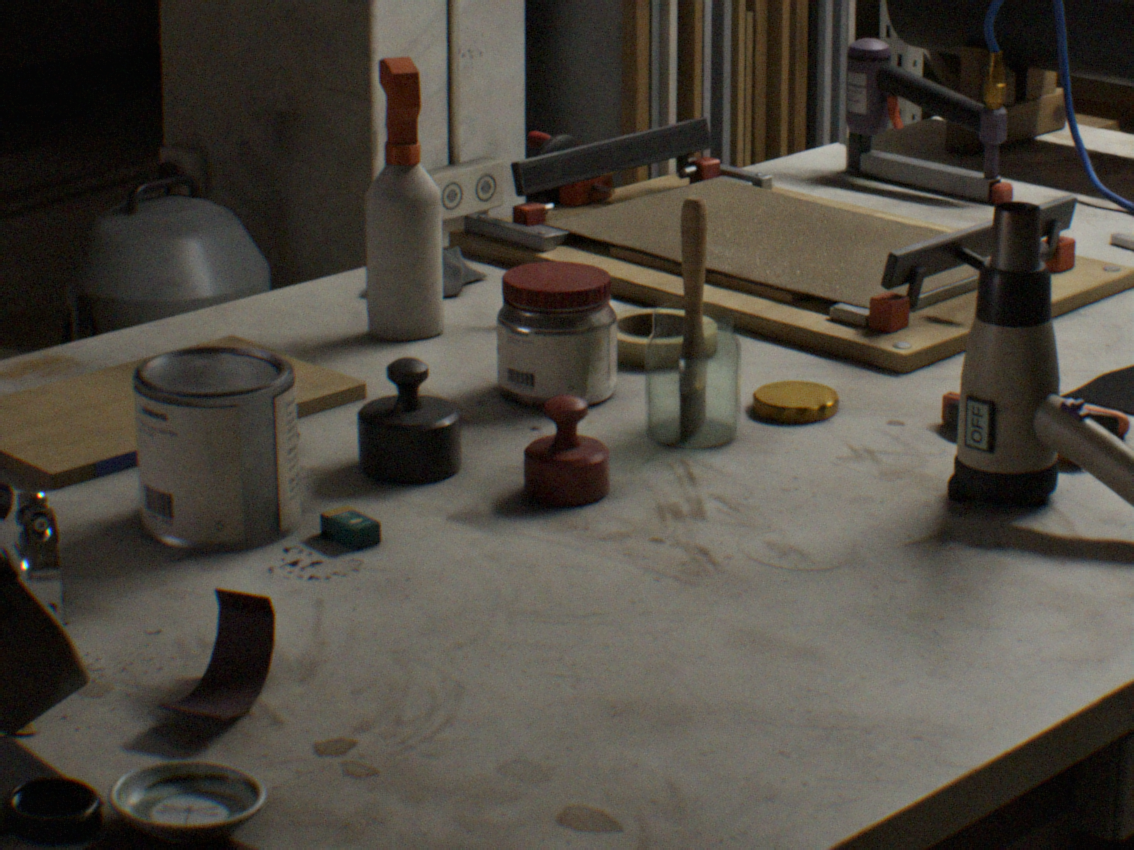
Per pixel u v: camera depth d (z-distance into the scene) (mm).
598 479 2161
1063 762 1786
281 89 4666
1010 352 2129
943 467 2253
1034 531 2112
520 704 1792
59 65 7339
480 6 4658
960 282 2673
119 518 2095
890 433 2334
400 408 2212
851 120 3184
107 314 4378
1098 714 1810
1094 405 2408
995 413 2137
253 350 2120
